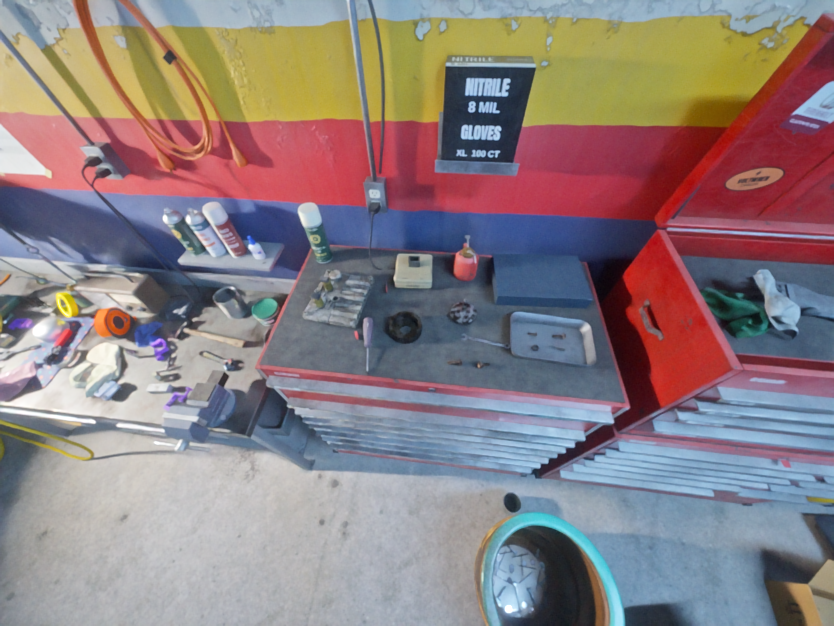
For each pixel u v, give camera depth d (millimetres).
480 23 692
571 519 1702
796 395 690
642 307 904
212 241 1217
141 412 1195
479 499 1768
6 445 2004
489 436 1083
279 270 1466
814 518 1681
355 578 1573
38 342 1401
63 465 1924
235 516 1744
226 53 795
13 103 970
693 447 1004
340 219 1179
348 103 854
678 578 1546
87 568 1620
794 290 824
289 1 701
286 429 1745
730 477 1131
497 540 1240
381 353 930
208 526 1718
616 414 862
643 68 719
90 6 752
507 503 1750
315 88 835
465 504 1755
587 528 1676
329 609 1506
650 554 1605
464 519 1712
